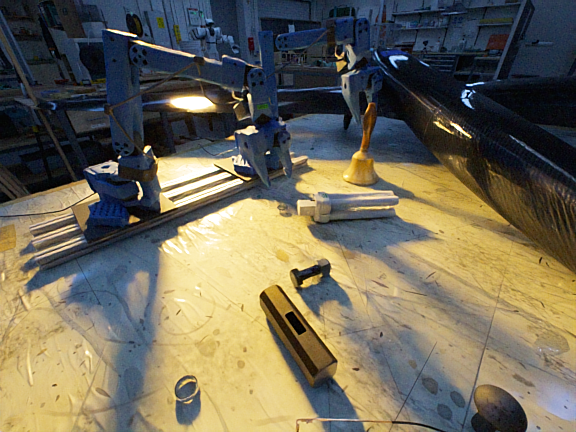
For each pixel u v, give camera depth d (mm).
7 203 526
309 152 743
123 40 292
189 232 433
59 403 227
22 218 479
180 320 294
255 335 277
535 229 342
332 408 220
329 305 307
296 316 259
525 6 1503
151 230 440
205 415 218
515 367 245
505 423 174
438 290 323
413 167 641
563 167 325
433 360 252
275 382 238
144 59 302
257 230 435
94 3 4093
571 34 2043
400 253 381
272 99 478
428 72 690
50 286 340
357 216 445
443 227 432
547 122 2338
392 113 691
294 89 823
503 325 282
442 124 515
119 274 356
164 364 254
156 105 774
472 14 6033
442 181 574
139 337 278
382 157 701
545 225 328
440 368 246
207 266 366
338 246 396
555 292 317
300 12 7566
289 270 356
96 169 409
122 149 347
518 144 379
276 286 291
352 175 570
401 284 332
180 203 476
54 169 2456
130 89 323
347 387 234
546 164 338
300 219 459
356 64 474
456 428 208
